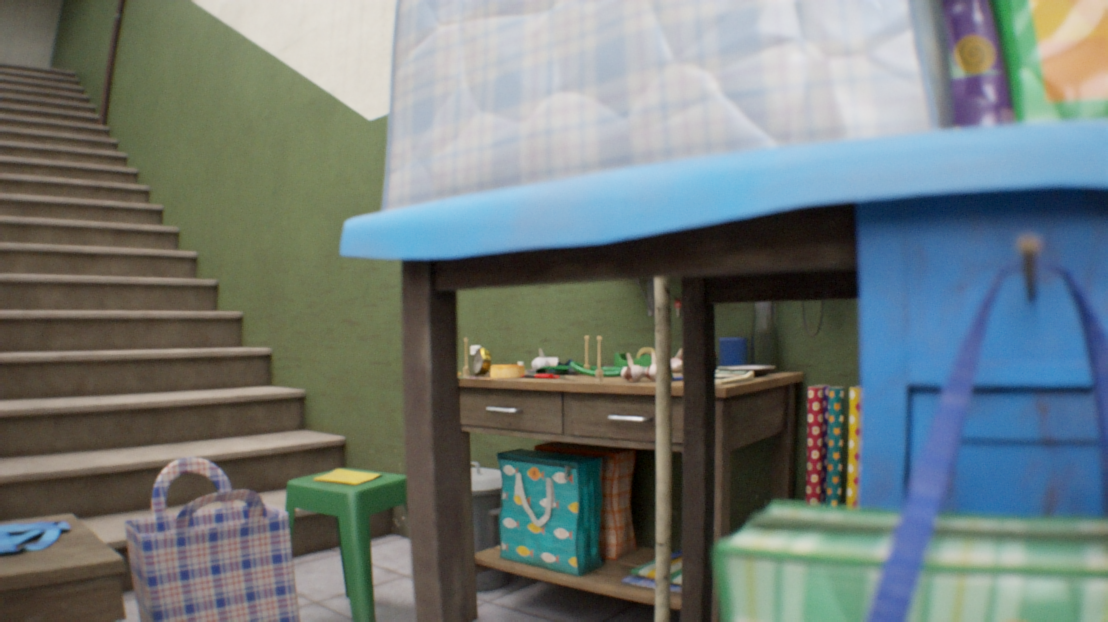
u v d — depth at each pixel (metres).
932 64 0.405
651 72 0.499
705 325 1.122
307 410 3.428
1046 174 0.317
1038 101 0.354
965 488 0.392
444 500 0.678
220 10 4.197
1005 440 0.375
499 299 2.665
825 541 0.337
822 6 0.429
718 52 0.470
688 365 1.136
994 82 0.503
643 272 0.542
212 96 4.168
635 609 2.179
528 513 2.036
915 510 0.295
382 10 3.105
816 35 0.433
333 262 3.282
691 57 0.481
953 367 0.300
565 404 1.853
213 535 1.608
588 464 1.984
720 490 1.589
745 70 0.461
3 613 1.007
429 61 0.644
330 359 3.299
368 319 3.122
